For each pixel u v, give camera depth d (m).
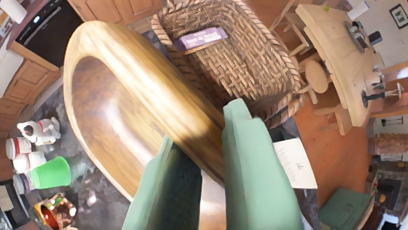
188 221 0.050
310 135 1.379
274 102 0.224
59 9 0.445
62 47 0.809
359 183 1.508
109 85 0.142
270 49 0.238
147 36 0.309
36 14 0.302
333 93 1.513
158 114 0.066
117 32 0.060
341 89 0.722
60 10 0.479
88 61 0.092
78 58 0.077
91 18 0.793
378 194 1.178
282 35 1.474
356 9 0.644
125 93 0.152
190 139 0.065
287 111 0.164
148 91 0.062
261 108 0.238
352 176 1.472
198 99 0.076
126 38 0.062
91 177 0.260
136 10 1.032
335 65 0.687
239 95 0.312
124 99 0.157
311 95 1.372
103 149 0.158
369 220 0.600
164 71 0.068
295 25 0.975
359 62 0.704
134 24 1.257
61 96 0.265
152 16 1.290
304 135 1.367
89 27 0.060
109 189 0.264
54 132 0.225
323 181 1.361
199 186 0.068
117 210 0.260
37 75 0.774
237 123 0.052
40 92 0.987
